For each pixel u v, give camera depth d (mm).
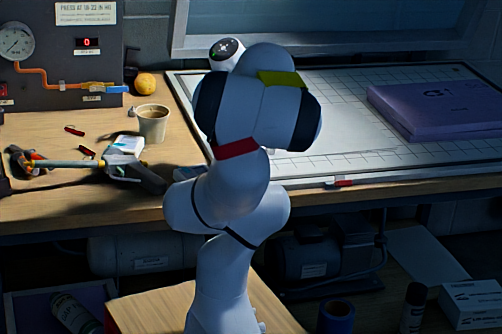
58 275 2672
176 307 1834
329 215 3213
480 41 3027
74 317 2270
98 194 1881
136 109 2114
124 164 1921
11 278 2637
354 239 2638
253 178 1319
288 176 1989
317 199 1984
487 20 2991
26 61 2166
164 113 2146
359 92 2517
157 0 2568
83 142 2107
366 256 2674
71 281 2649
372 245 2659
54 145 2079
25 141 2085
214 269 1612
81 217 1803
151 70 2678
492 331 2598
